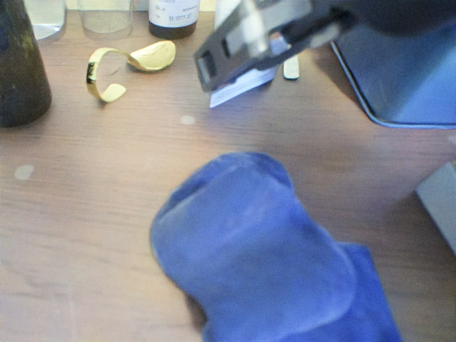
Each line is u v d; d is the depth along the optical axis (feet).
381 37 0.727
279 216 0.465
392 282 0.483
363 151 0.665
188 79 0.873
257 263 0.436
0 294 0.496
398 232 0.538
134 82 0.874
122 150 0.698
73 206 0.603
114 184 0.634
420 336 0.435
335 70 0.866
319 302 0.384
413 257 0.508
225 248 0.462
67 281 0.505
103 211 0.592
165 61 0.917
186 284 0.456
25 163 0.684
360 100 0.768
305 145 0.685
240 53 0.454
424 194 0.570
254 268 0.431
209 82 0.568
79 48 1.016
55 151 0.705
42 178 0.653
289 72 0.856
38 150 0.709
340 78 0.841
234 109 0.777
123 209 0.593
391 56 0.686
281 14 0.426
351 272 0.409
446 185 0.531
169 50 0.942
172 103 0.804
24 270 0.521
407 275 0.489
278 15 0.426
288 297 0.385
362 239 0.532
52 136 0.739
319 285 0.393
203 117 0.762
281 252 0.439
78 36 1.071
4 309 0.480
